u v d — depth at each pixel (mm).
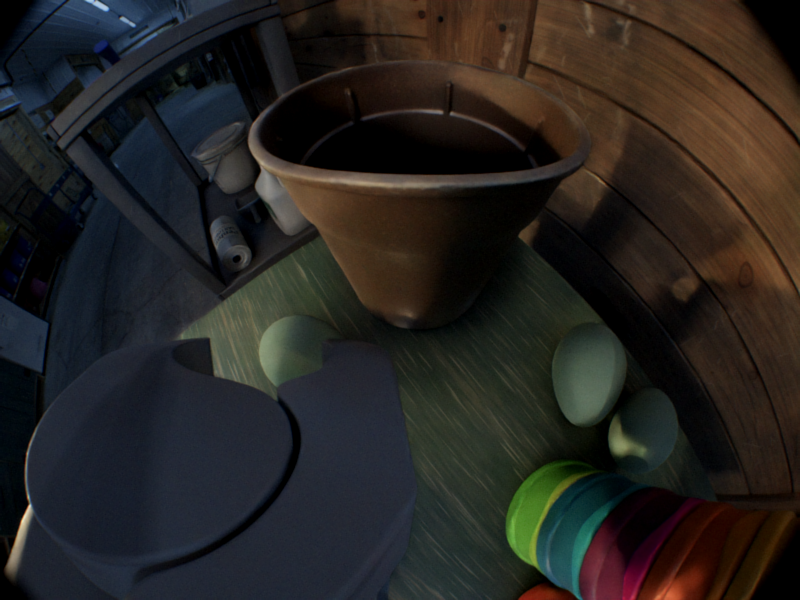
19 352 595
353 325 215
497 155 151
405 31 389
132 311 950
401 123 166
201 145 767
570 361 143
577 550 65
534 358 188
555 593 79
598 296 444
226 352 213
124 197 299
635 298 357
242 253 685
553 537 85
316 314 223
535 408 171
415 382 190
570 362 143
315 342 153
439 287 131
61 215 1667
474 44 297
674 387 320
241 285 681
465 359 194
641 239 295
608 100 211
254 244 764
